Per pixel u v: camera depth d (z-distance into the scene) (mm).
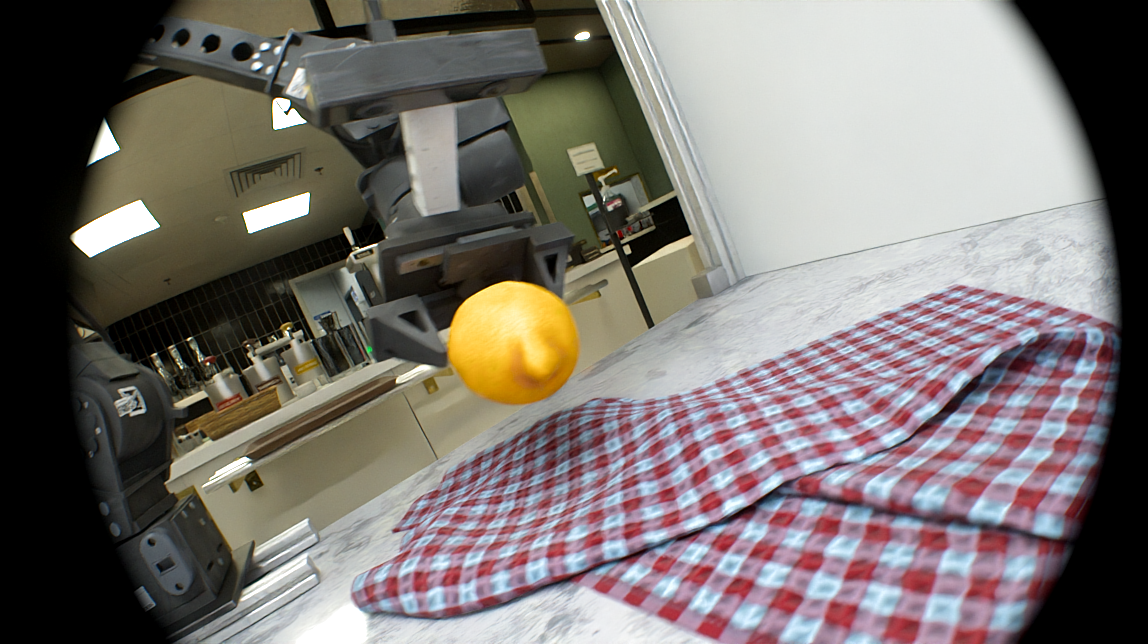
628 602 180
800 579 154
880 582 137
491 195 355
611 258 2074
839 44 477
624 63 673
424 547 248
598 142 6180
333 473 1394
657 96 654
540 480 301
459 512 289
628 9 652
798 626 137
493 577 214
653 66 665
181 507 307
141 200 2443
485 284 313
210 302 4755
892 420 197
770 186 623
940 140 442
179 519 288
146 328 4359
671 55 650
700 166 686
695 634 154
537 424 371
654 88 652
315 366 1840
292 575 300
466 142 336
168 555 261
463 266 287
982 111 399
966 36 379
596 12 4718
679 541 203
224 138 2391
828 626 132
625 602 182
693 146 682
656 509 220
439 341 264
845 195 548
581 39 5178
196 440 1503
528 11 1961
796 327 407
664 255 2474
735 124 623
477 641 195
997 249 360
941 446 175
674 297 2527
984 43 369
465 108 332
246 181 3030
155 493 303
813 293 481
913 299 347
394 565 242
